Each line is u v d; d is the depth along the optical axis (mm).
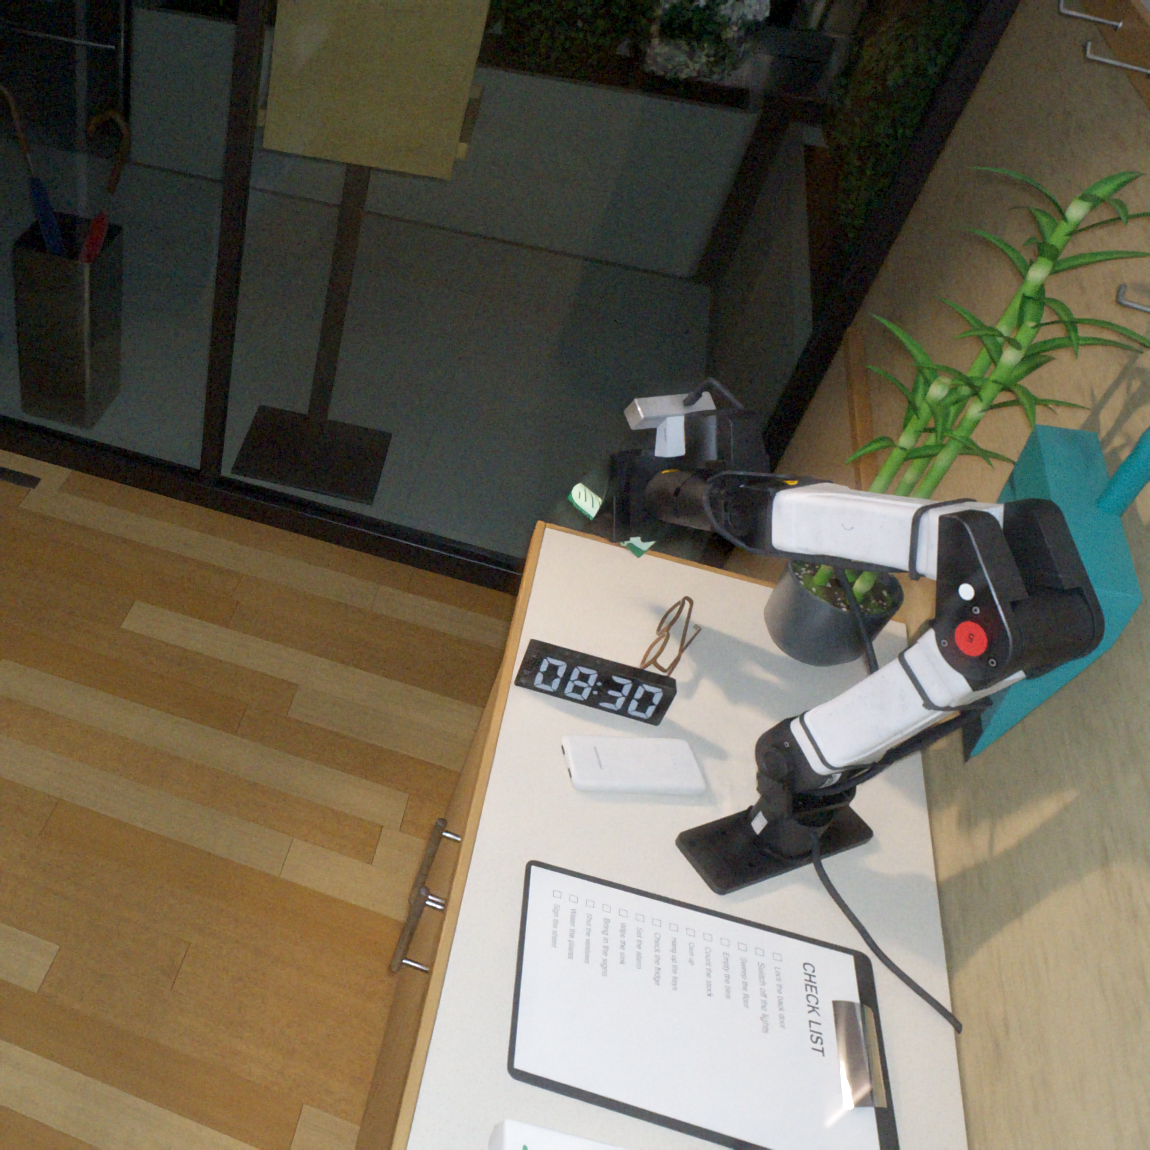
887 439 1167
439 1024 1012
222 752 2350
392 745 2380
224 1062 1889
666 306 3727
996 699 1006
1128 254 1041
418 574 2759
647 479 1232
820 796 1110
